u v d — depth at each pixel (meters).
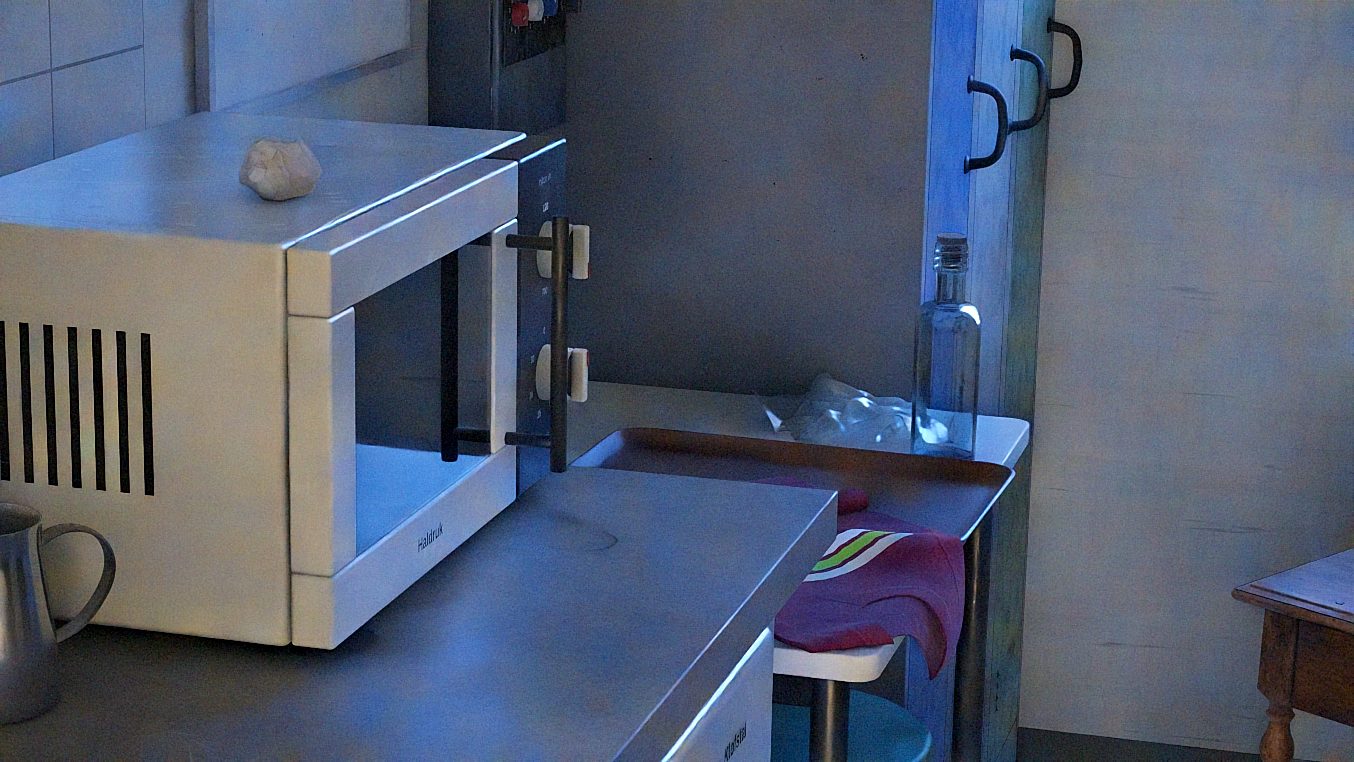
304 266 1.683
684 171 3.070
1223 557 3.906
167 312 1.714
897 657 3.128
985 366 3.483
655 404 3.022
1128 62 3.791
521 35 2.858
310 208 1.796
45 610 1.659
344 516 1.734
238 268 1.695
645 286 3.111
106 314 1.725
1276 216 3.784
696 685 1.779
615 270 3.116
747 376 3.102
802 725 2.927
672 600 1.887
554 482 2.151
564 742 1.636
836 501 2.141
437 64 2.827
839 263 3.046
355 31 2.618
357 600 1.767
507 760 1.608
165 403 1.728
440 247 1.856
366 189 1.863
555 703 1.697
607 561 1.965
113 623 1.772
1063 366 3.907
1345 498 3.843
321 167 1.939
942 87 3.049
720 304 3.092
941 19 3.011
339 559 1.732
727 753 2.003
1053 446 3.936
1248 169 3.780
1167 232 3.828
